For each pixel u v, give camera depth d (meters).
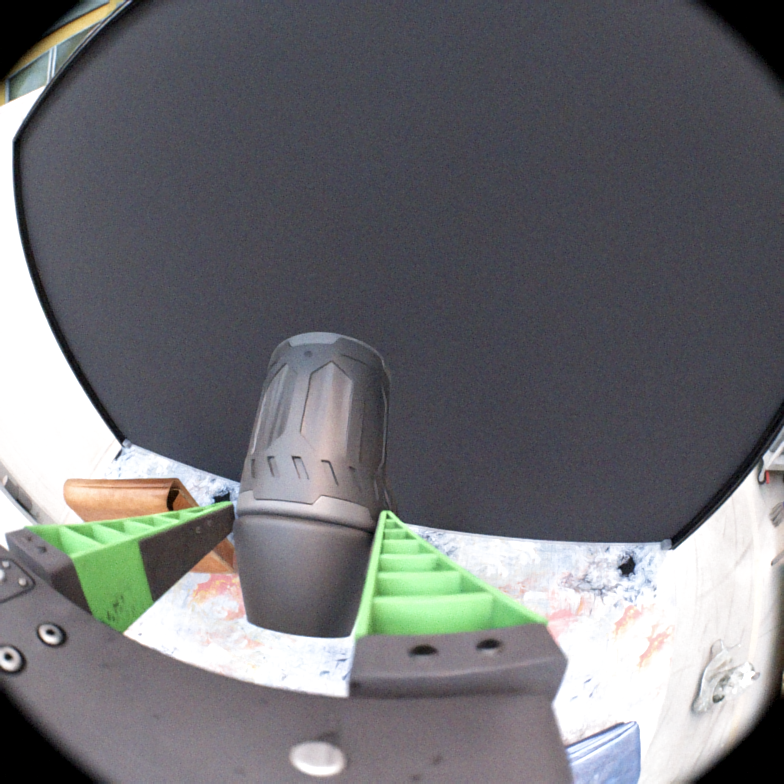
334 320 0.357
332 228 0.289
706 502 0.411
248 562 0.132
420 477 0.509
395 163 0.239
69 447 1.403
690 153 0.151
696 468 0.367
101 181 0.275
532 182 0.223
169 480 0.402
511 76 0.168
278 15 0.145
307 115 0.219
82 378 0.614
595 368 0.317
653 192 0.191
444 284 0.303
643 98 0.138
